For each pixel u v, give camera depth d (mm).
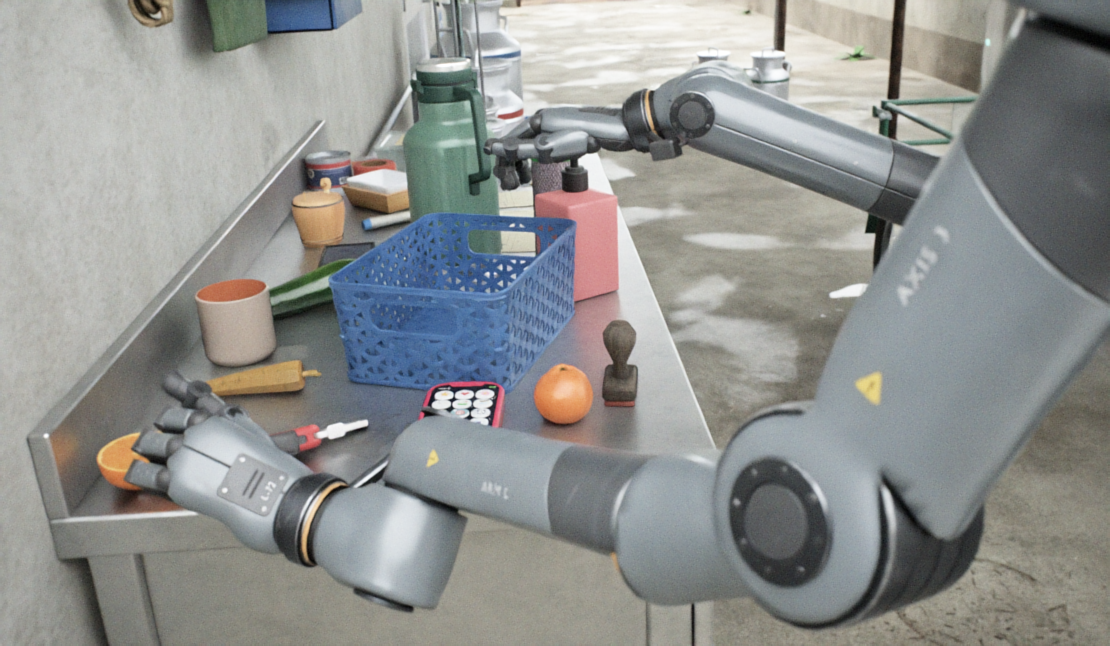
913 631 1977
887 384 382
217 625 935
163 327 1115
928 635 1965
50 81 915
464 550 919
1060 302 347
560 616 949
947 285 362
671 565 484
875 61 9065
